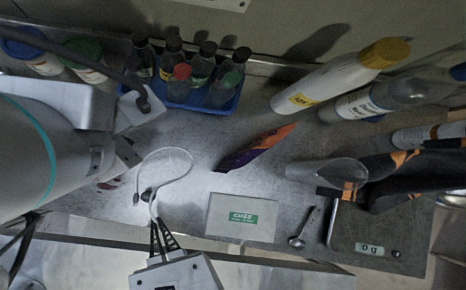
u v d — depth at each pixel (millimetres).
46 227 1220
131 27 347
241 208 345
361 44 295
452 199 747
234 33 318
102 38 353
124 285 488
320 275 490
